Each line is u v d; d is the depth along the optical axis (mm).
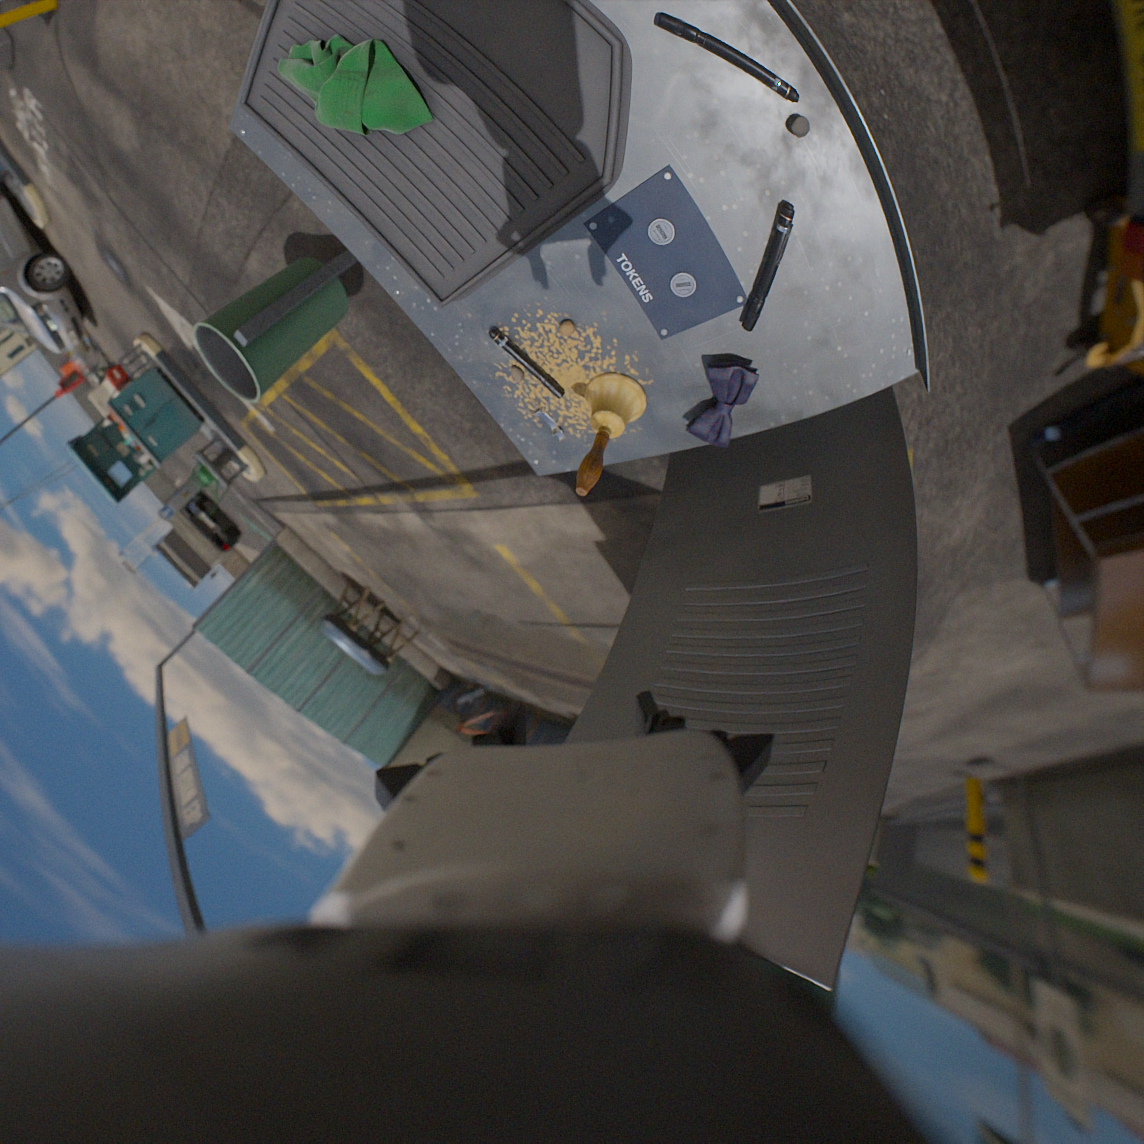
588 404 486
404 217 508
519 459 1790
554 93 296
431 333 623
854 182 127
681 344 358
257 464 4782
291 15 397
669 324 356
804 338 242
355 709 5786
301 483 4311
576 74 271
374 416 2425
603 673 411
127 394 4429
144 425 4413
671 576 443
